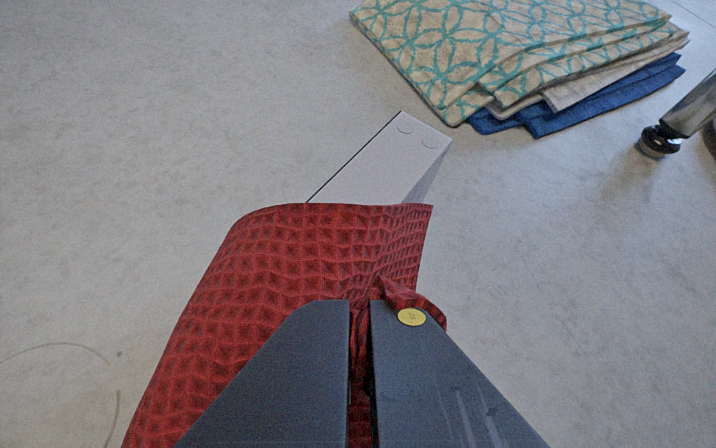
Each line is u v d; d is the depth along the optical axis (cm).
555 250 22.0
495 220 22.6
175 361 11.0
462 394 6.8
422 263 20.3
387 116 26.6
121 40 27.5
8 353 15.4
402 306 9.4
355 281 12.6
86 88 24.3
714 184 27.2
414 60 28.6
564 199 24.4
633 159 27.6
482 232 22.0
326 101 26.7
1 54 25.0
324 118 25.7
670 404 17.8
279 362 7.6
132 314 16.8
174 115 24.0
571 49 27.0
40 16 27.8
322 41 30.8
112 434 14.3
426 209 17.2
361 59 30.1
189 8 30.9
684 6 44.9
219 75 26.7
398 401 6.7
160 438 10.4
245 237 12.5
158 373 11.3
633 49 29.2
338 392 6.8
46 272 17.4
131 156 21.7
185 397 10.6
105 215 19.4
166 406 10.6
